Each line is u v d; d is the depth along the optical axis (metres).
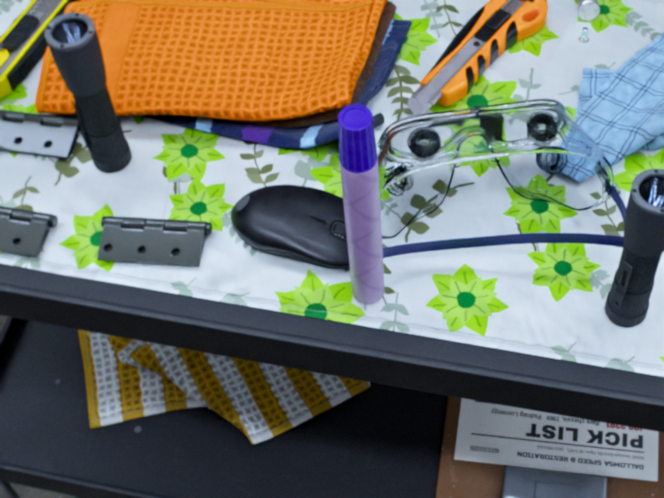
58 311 0.772
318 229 0.797
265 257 0.808
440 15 0.948
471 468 1.099
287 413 1.127
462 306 0.790
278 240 0.791
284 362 0.773
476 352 0.771
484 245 0.791
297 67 0.866
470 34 0.913
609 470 1.101
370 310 0.786
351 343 0.773
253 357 0.775
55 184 0.840
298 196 0.807
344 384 1.147
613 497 1.086
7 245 0.800
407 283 0.799
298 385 1.145
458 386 0.756
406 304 0.790
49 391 1.136
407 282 0.800
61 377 1.145
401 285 0.798
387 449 1.112
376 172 0.676
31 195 0.834
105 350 1.160
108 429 1.115
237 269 0.802
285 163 0.856
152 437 1.112
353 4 0.904
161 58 0.867
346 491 1.087
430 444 1.117
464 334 0.778
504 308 0.790
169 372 1.125
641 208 0.673
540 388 0.738
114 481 1.085
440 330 0.779
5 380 1.141
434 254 0.814
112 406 1.125
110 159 0.835
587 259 0.815
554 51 0.928
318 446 1.112
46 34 0.737
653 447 1.116
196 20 0.892
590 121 0.870
